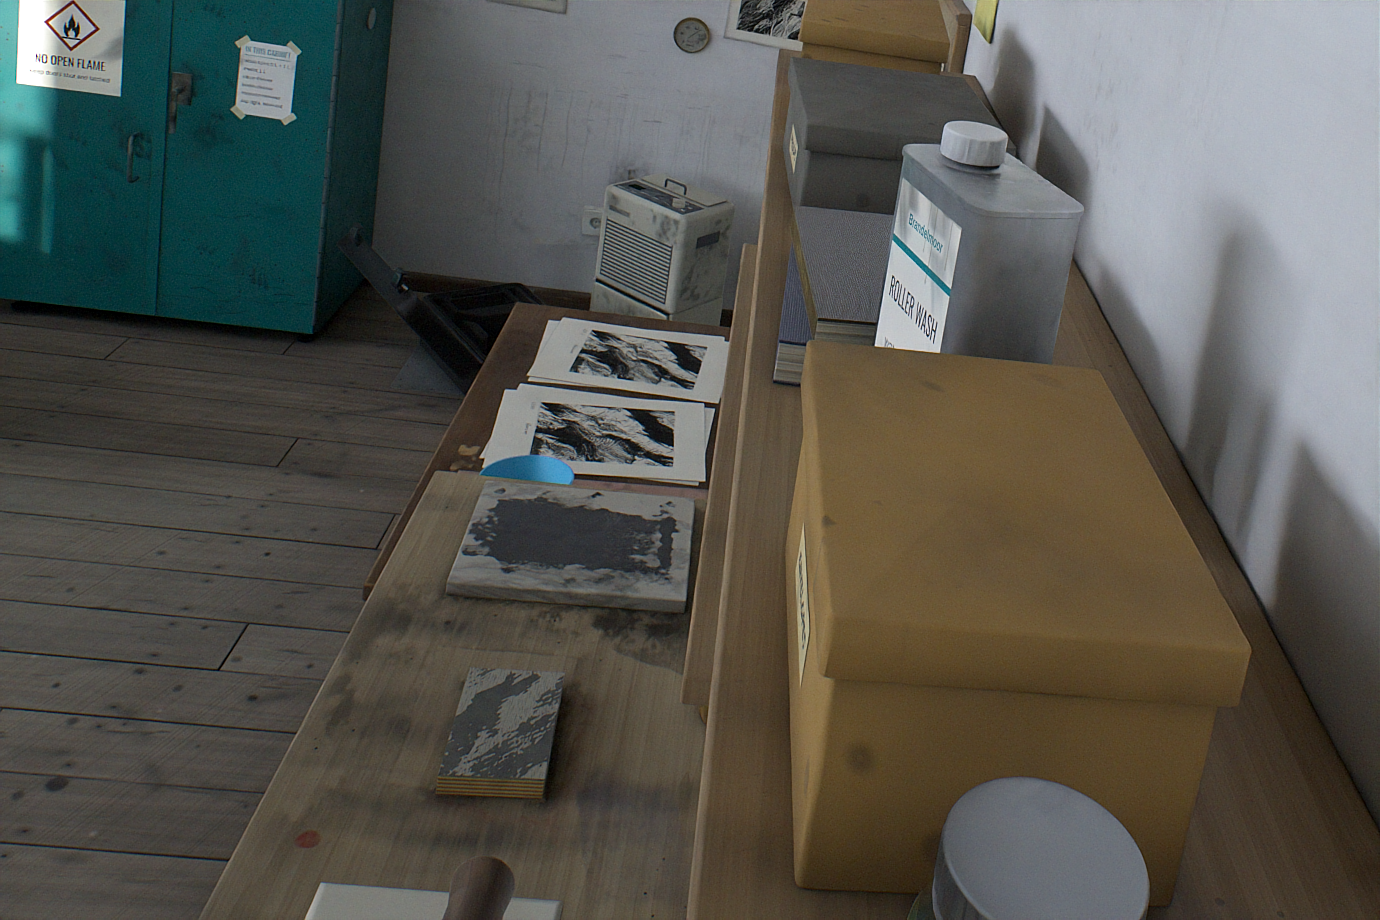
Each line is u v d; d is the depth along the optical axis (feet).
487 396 8.065
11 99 11.637
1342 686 1.785
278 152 11.882
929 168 2.231
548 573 5.143
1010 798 1.205
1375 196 1.892
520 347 8.762
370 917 3.647
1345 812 1.641
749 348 2.668
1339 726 1.777
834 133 3.323
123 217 11.911
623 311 12.869
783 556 1.984
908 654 1.338
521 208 13.892
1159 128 2.952
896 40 4.220
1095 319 3.102
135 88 11.686
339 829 3.913
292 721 7.906
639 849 4.011
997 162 2.273
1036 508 1.586
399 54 13.485
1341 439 1.889
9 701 7.720
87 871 6.723
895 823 1.395
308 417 11.217
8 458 10.002
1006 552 1.484
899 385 1.851
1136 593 1.445
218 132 11.812
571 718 4.498
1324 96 2.112
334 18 11.675
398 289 10.958
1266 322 2.211
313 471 10.456
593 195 13.913
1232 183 2.458
